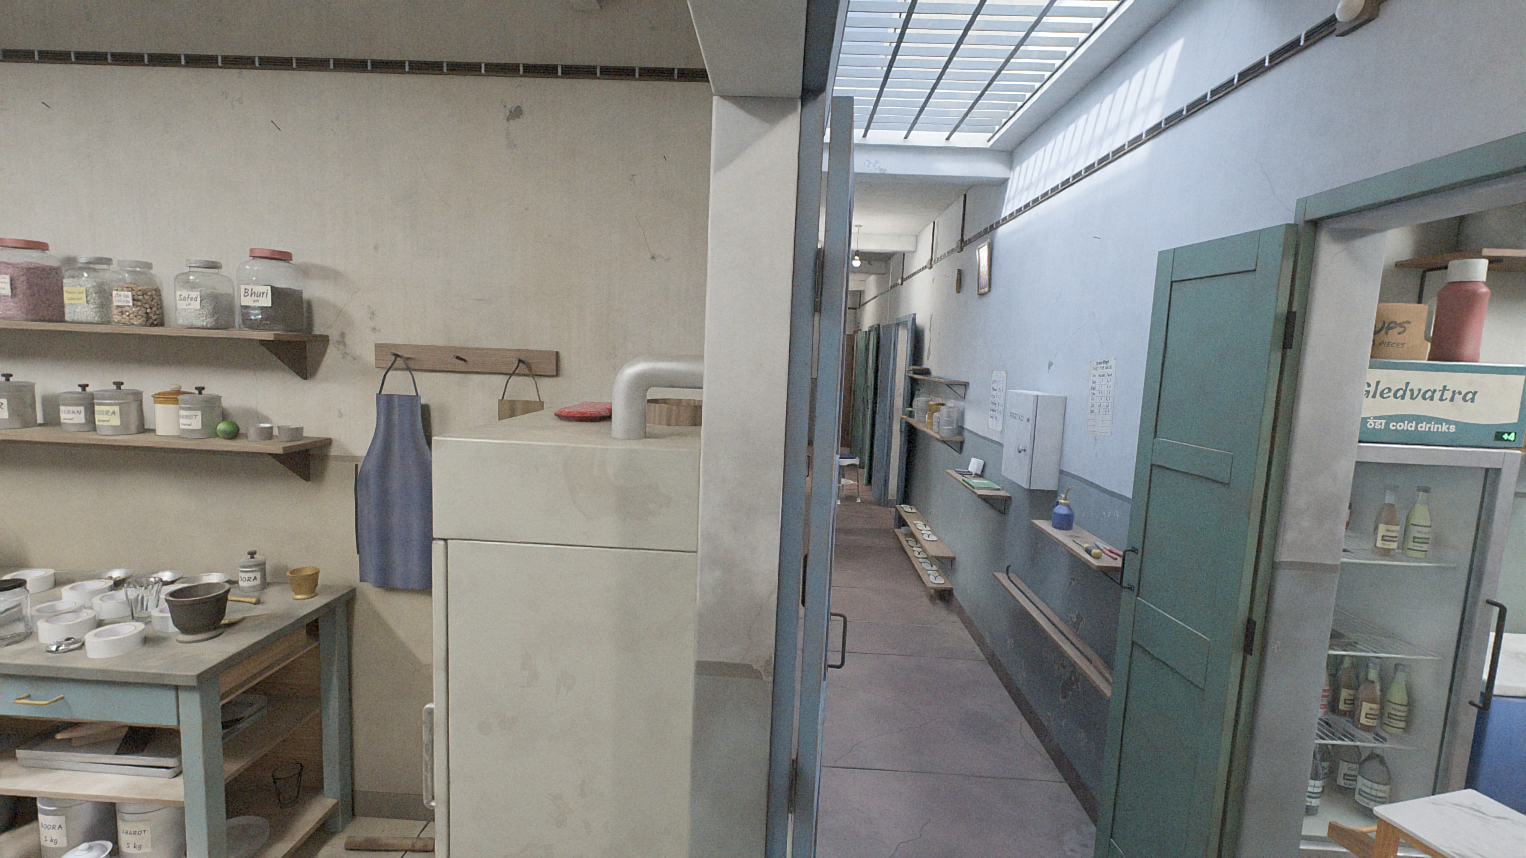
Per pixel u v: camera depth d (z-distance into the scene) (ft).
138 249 7.139
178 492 7.417
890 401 24.407
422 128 6.880
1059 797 8.638
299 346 7.059
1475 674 6.181
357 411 7.231
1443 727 6.396
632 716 4.292
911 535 19.247
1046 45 8.516
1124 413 7.883
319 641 7.247
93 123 7.013
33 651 5.666
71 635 5.882
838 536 20.496
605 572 4.196
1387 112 4.564
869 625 13.861
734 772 3.288
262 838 6.654
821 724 4.200
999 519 12.149
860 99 10.833
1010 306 12.106
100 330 6.429
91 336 7.265
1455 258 7.000
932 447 17.798
